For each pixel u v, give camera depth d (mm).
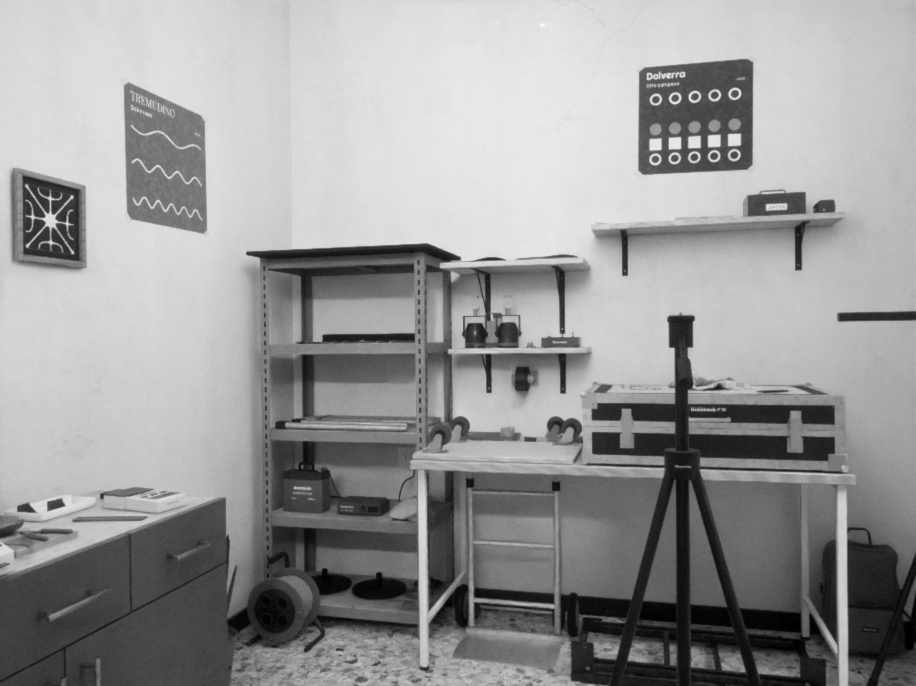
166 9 2564
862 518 2832
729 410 2306
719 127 2954
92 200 2216
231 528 2925
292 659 2692
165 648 1833
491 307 3198
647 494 3036
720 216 2782
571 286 3109
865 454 2828
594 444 2414
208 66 2804
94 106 2228
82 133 2180
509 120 3172
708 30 2963
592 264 3087
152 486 2468
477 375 3216
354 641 2847
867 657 2655
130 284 2373
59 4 2099
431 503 3201
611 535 3074
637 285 3040
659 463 2361
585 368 3097
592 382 3090
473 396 3221
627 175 3048
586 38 3086
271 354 3011
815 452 2244
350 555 3374
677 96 2994
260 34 3180
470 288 3221
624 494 3060
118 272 2321
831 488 2859
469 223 3220
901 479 2797
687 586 1361
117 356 2313
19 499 1951
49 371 2052
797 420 2242
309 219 3415
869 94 2816
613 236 3064
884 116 2803
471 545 2908
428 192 3267
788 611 2902
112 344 2292
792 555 2897
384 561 3332
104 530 1737
